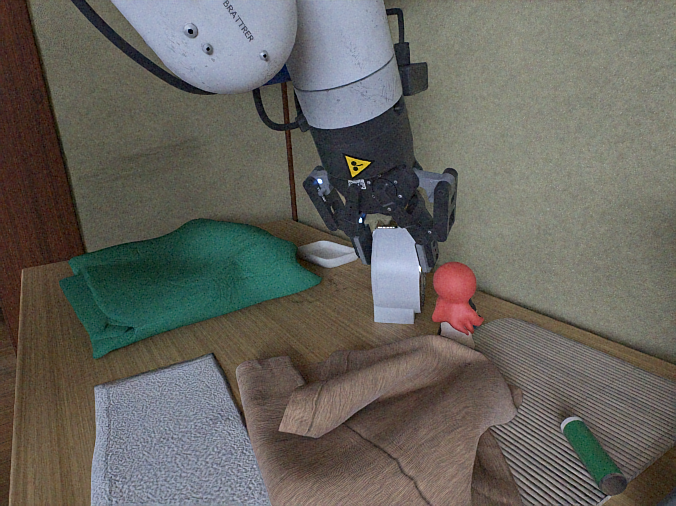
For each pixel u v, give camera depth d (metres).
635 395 0.330
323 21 0.276
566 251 0.465
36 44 0.672
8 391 1.650
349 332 0.450
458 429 0.242
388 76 0.312
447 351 0.339
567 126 0.437
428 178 0.361
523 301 0.522
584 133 0.425
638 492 0.255
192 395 0.360
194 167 0.833
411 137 0.359
